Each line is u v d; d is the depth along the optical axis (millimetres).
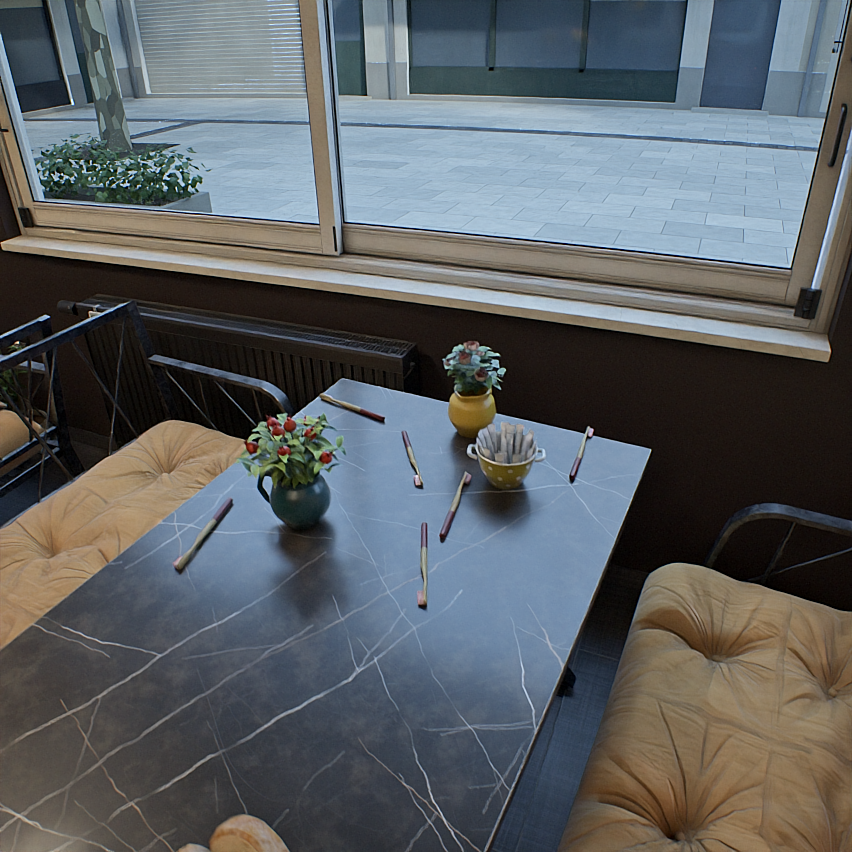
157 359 2058
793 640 1287
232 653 969
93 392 2645
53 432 2116
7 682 925
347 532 1192
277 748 840
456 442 1429
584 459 1366
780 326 1586
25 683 924
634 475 1316
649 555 1991
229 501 1257
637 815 1007
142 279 2241
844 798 1026
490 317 1813
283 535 1188
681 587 1401
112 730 862
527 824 1464
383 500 1267
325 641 986
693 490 1829
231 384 2129
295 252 2044
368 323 1975
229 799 783
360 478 1327
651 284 1707
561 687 1761
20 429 2066
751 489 1760
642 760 1075
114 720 875
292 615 1030
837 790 1042
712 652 1341
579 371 1789
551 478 1314
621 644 1885
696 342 1596
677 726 1124
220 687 919
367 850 731
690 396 1702
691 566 1454
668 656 1258
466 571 1103
